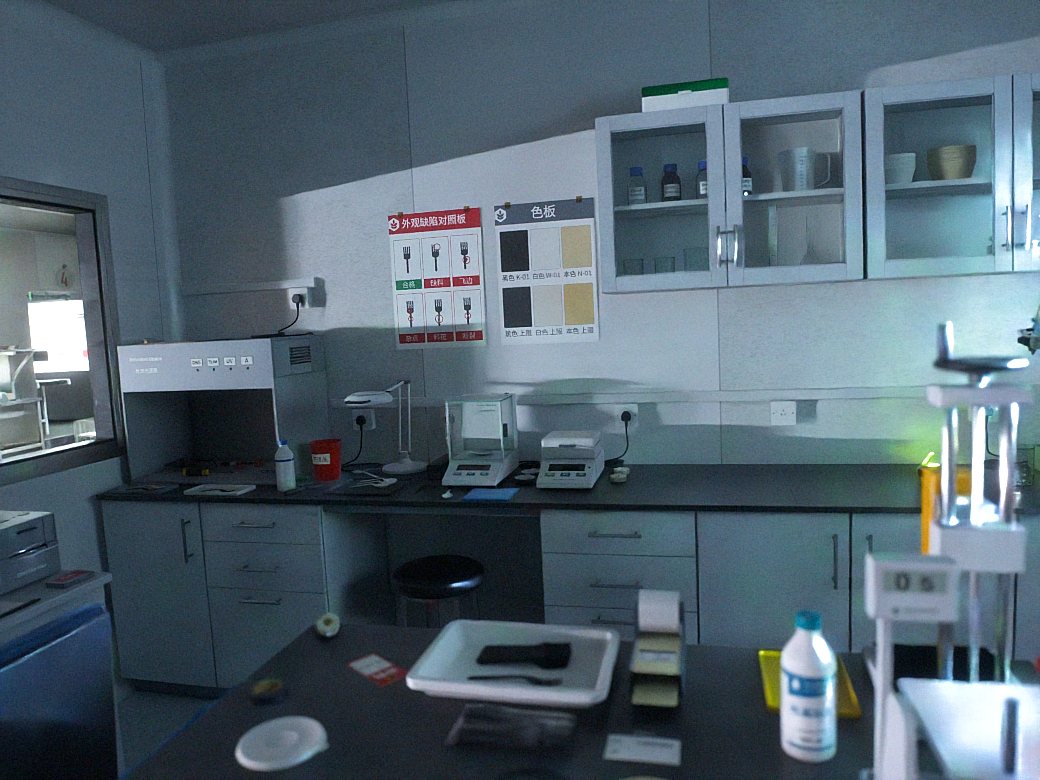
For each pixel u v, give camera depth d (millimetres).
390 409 3158
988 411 2529
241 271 3268
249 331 3289
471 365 3048
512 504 2411
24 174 2604
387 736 1071
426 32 2950
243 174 3216
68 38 2798
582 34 2801
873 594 821
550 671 1236
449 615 3191
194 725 1122
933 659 1124
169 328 3329
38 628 1409
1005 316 2545
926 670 1092
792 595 2240
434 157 2995
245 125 3190
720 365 2803
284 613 2694
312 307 3194
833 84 2605
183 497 2727
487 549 3059
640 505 2307
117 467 3006
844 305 2673
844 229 2357
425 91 2976
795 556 2226
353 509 2612
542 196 2904
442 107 2966
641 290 2545
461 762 998
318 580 2644
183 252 3332
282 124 3146
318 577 2642
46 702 1384
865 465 2679
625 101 2788
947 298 2586
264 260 3234
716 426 2830
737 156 2410
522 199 2924
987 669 1082
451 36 2926
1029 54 2443
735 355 2786
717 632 2308
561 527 2399
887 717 814
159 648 2854
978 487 949
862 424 2699
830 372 2708
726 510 2243
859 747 980
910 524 2135
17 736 1323
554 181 2886
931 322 2606
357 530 2903
